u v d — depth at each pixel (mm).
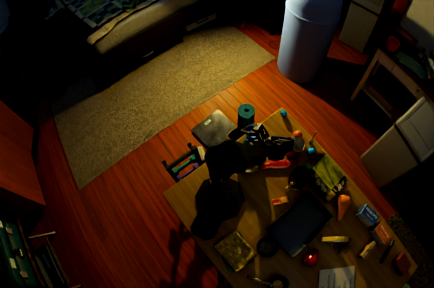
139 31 2135
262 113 2104
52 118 2284
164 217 1782
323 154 1086
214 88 2244
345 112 2055
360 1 1848
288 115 1233
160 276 1587
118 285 1556
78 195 1892
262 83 2241
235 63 2363
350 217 985
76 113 2267
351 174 1807
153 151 2022
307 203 1033
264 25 2476
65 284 1487
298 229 988
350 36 2295
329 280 868
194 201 1081
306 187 1069
